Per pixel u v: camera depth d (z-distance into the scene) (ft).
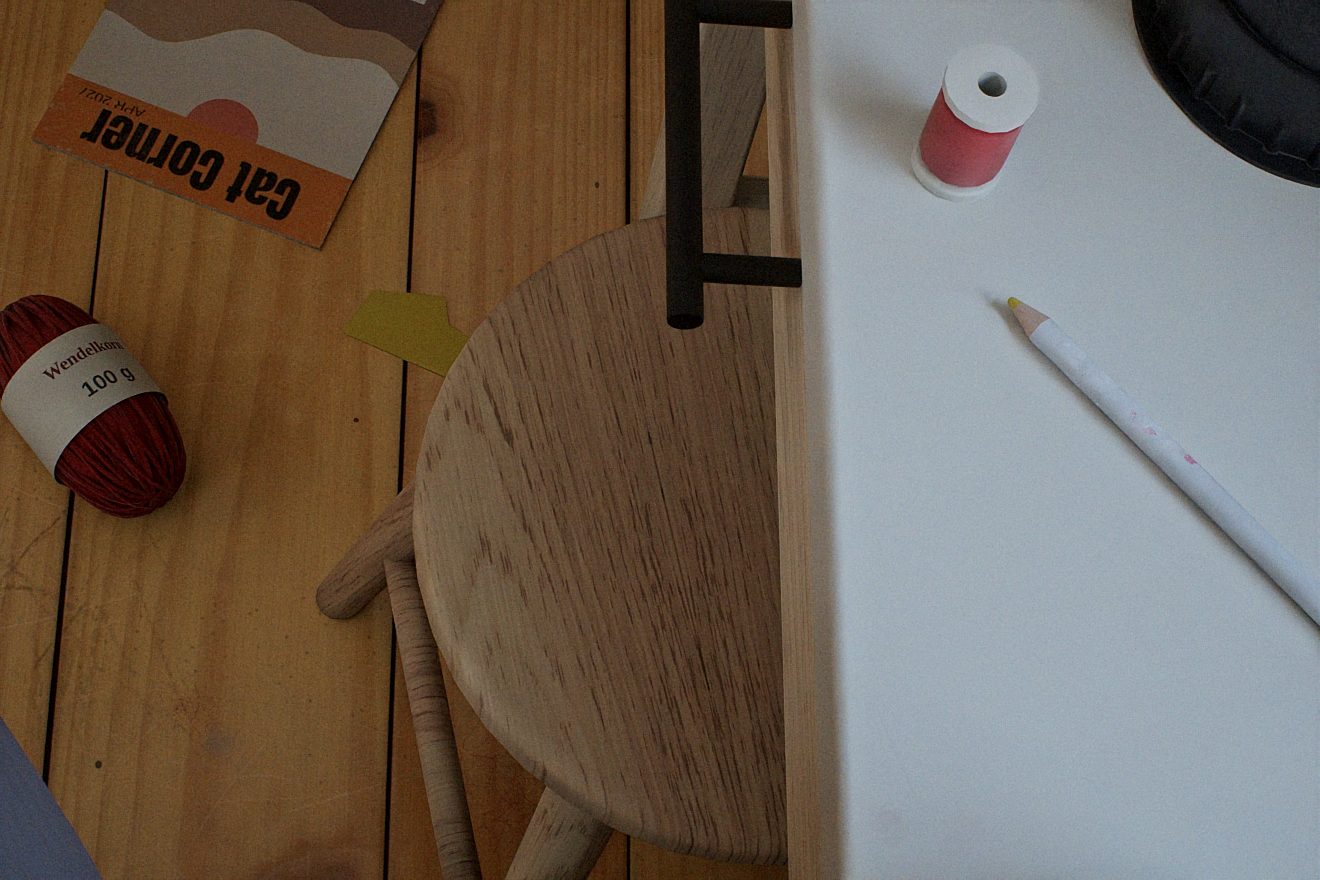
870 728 1.971
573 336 3.230
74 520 4.562
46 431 4.404
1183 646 2.042
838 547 2.037
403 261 4.898
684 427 3.204
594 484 3.149
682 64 2.525
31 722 4.384
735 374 3.247
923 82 2.247
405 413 4.756
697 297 2.414
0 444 4.604
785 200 2.582
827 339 2.120
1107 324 2.166
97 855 4.299
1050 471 2.095
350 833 4.386
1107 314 2.170
